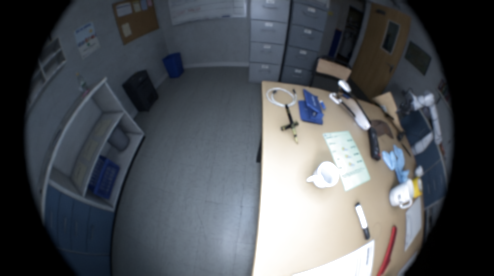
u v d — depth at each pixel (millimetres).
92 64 635
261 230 234
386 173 265
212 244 732
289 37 1229
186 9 1358
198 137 1318
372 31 852
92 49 542
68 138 473
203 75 2129
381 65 980
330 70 834
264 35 1262
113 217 660
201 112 1541
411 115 616
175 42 1904
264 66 1628
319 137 378
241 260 654
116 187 838
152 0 1008
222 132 1350
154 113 1581
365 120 369
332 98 505
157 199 922
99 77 805
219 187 1013
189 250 686
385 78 976
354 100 394
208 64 2324
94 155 628
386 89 1372
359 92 1689
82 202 368
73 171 497
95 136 751
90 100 736
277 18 1048
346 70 763
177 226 799
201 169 1108
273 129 400
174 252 658
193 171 1096
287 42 1298
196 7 1346
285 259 186
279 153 350
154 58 1736
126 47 1062
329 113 446
